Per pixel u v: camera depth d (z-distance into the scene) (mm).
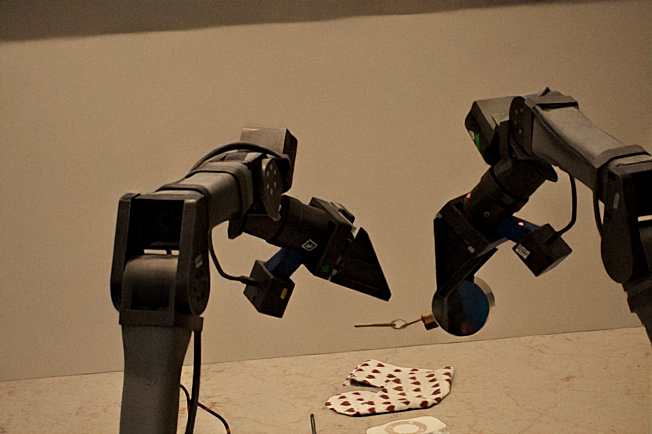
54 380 2906
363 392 2776
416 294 2960
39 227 2866
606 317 3006
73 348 2916
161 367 1958
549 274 2978
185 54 2832
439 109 2897
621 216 2048
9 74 2808
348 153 2896
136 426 1956
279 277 2286
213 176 2111
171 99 2845
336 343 2963
